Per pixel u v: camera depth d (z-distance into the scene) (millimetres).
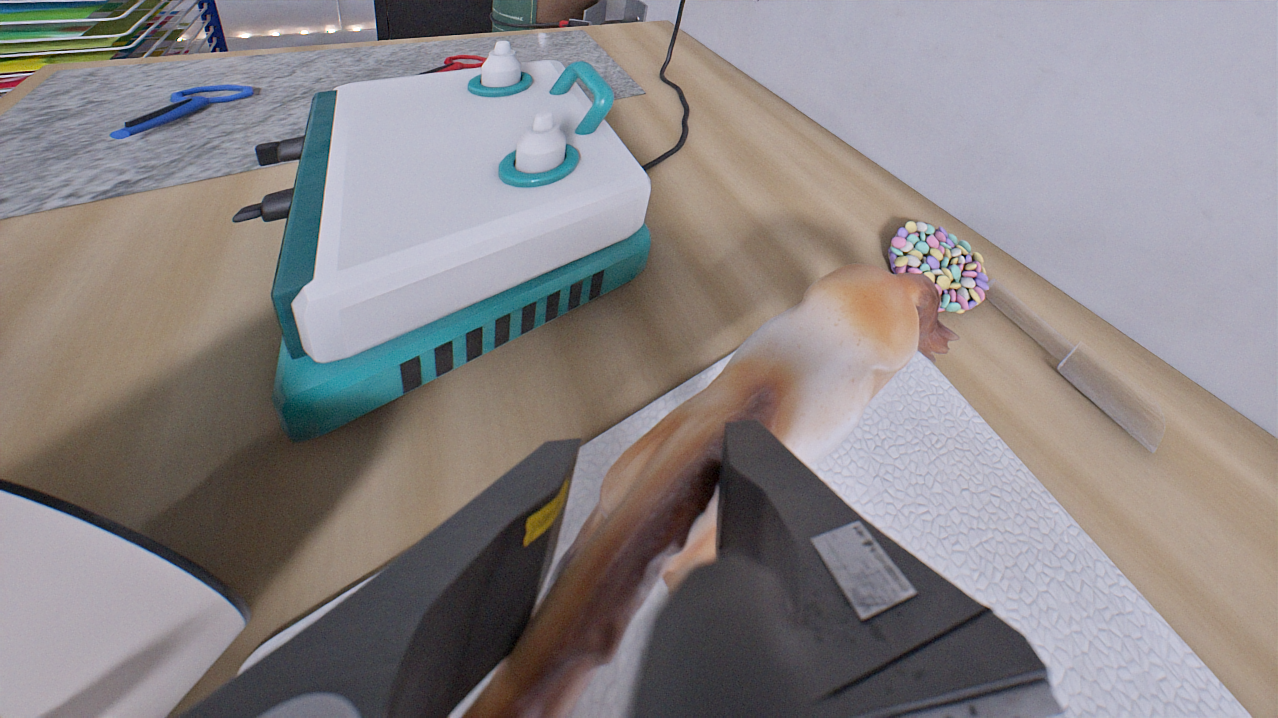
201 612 107
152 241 244
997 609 167
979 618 66
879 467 203
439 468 178
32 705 88
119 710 96
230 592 112
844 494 192
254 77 401
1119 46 299
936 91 403
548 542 90
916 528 185
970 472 208
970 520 191
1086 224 321
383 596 69
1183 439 243
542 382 214
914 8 414
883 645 62
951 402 237
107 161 288
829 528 83
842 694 56
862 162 452
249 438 177
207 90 367
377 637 63
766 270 301
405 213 190
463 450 185
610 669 140
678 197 354
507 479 95
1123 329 308
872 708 55
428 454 182
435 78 297
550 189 219
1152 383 272
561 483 95
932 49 403
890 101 441
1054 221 337
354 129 235
